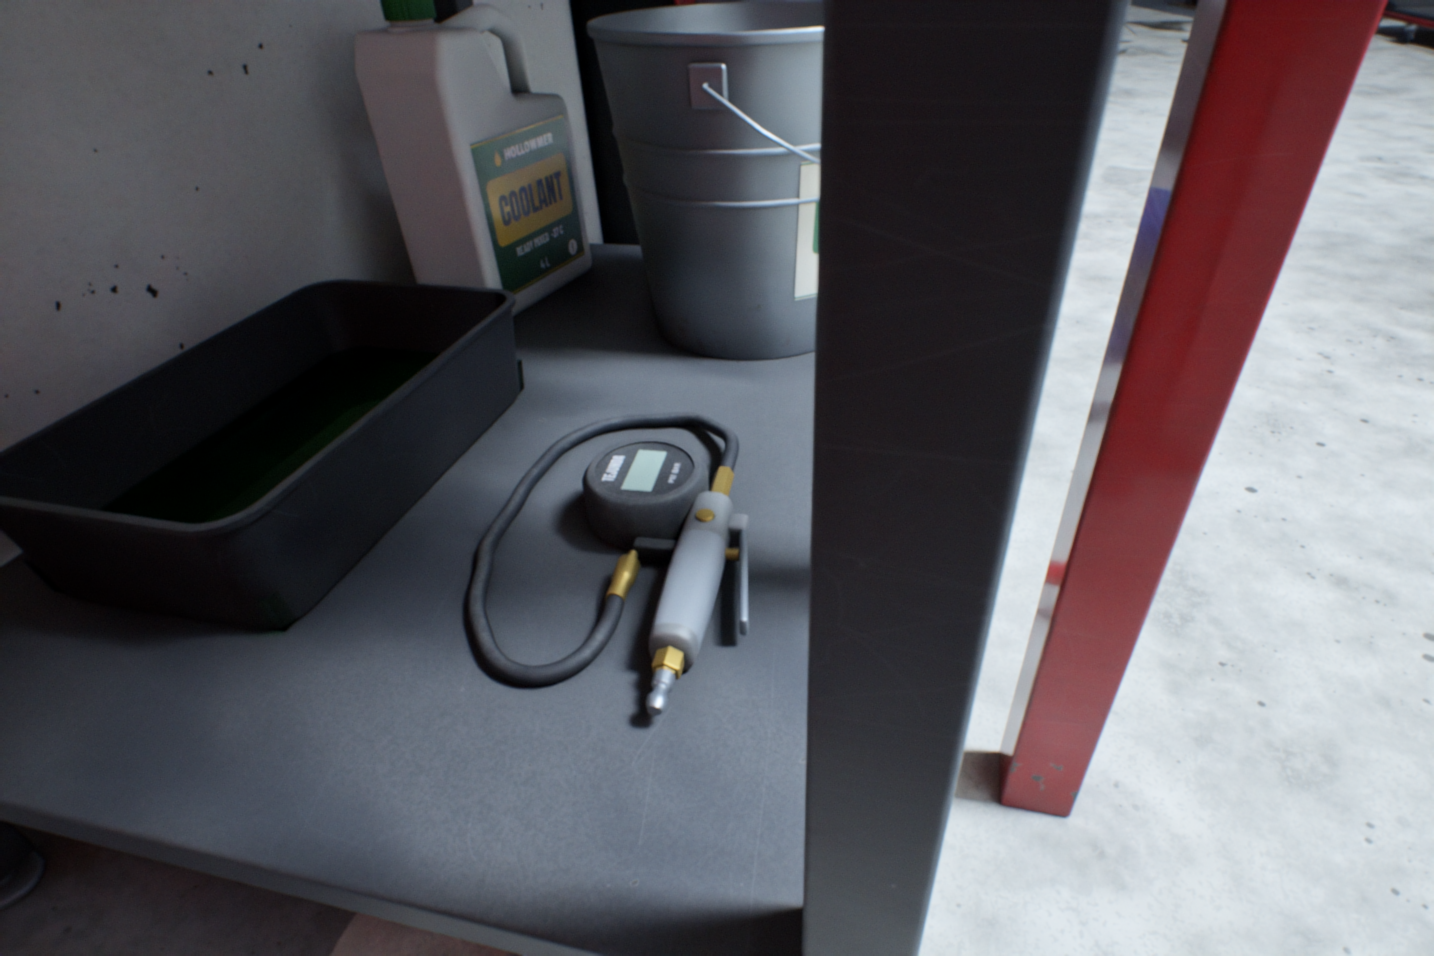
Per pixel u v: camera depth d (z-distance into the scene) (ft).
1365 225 5.124
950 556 0.519
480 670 1.471
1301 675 2.179
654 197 2.224
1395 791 1.888
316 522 1.564
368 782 1.284
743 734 1.337
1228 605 2.404
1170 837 1.813
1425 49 10.741
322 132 2.663
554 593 1.636
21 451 1.602
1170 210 1.049
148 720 1.401
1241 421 3.251
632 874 1.145
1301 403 3.350
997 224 0.389
